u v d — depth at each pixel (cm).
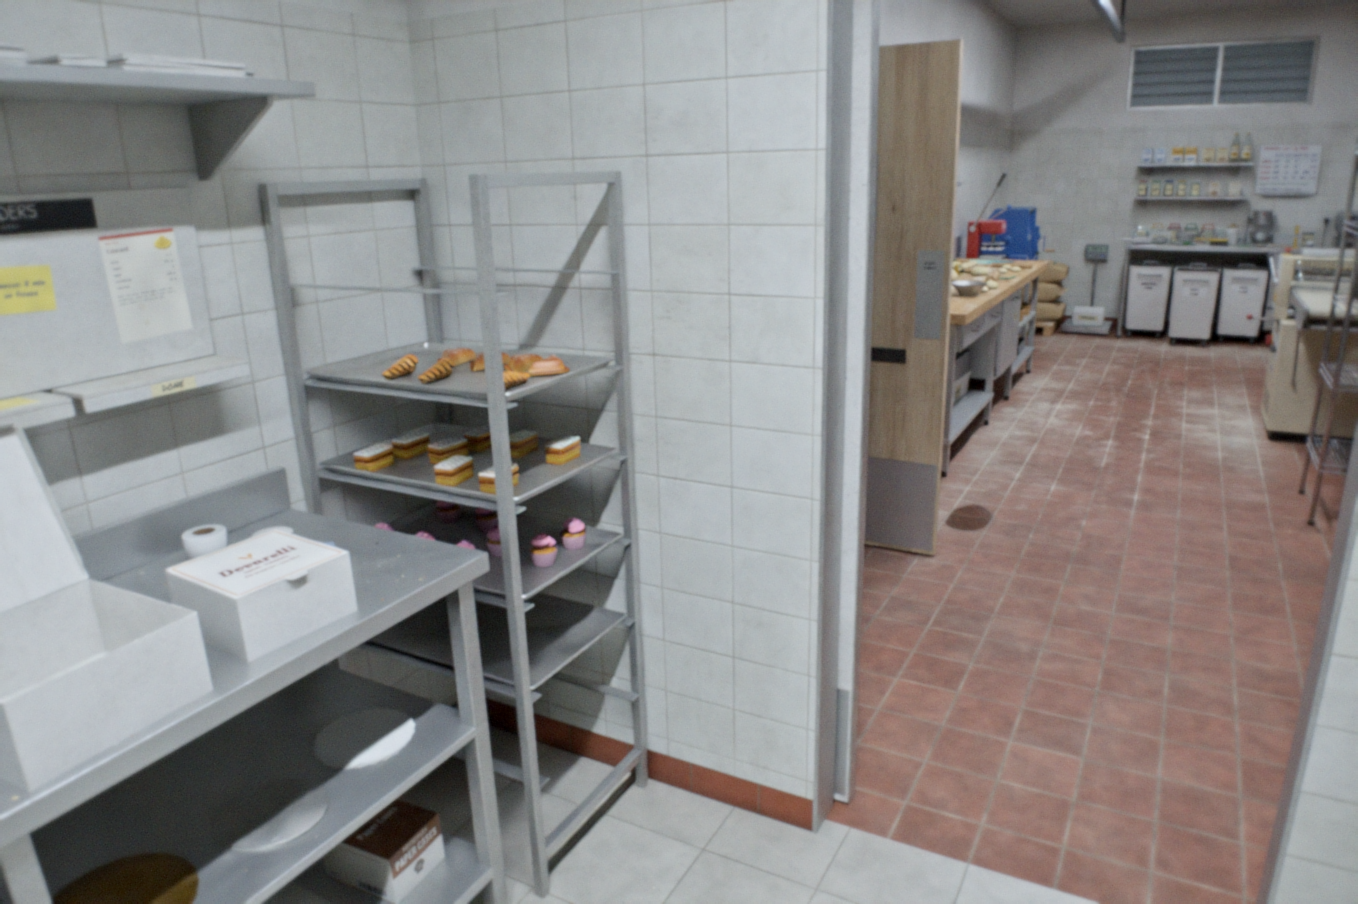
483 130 220.8
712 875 216.7
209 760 178.7
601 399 225.5
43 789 110.5
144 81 141.7
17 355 153.7
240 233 190.7
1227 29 822.3
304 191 199.4
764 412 204.7
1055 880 211.0
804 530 207.8
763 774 232.7
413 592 163.8
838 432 205.9
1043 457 522.8
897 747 263.5
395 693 201.8
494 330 172.4
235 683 134.5
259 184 192.0
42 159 154.8
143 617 136.2
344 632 150.4
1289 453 517.5
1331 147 808.2
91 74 134.4
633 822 235.7
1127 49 866.1
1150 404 632.3
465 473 204.0
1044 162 929.7
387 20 217.6
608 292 216.0
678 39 190.6
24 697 108.5
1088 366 757.4
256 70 188.9
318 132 204.6
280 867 149.8
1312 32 791.6
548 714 265.3
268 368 200.9
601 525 236.3
